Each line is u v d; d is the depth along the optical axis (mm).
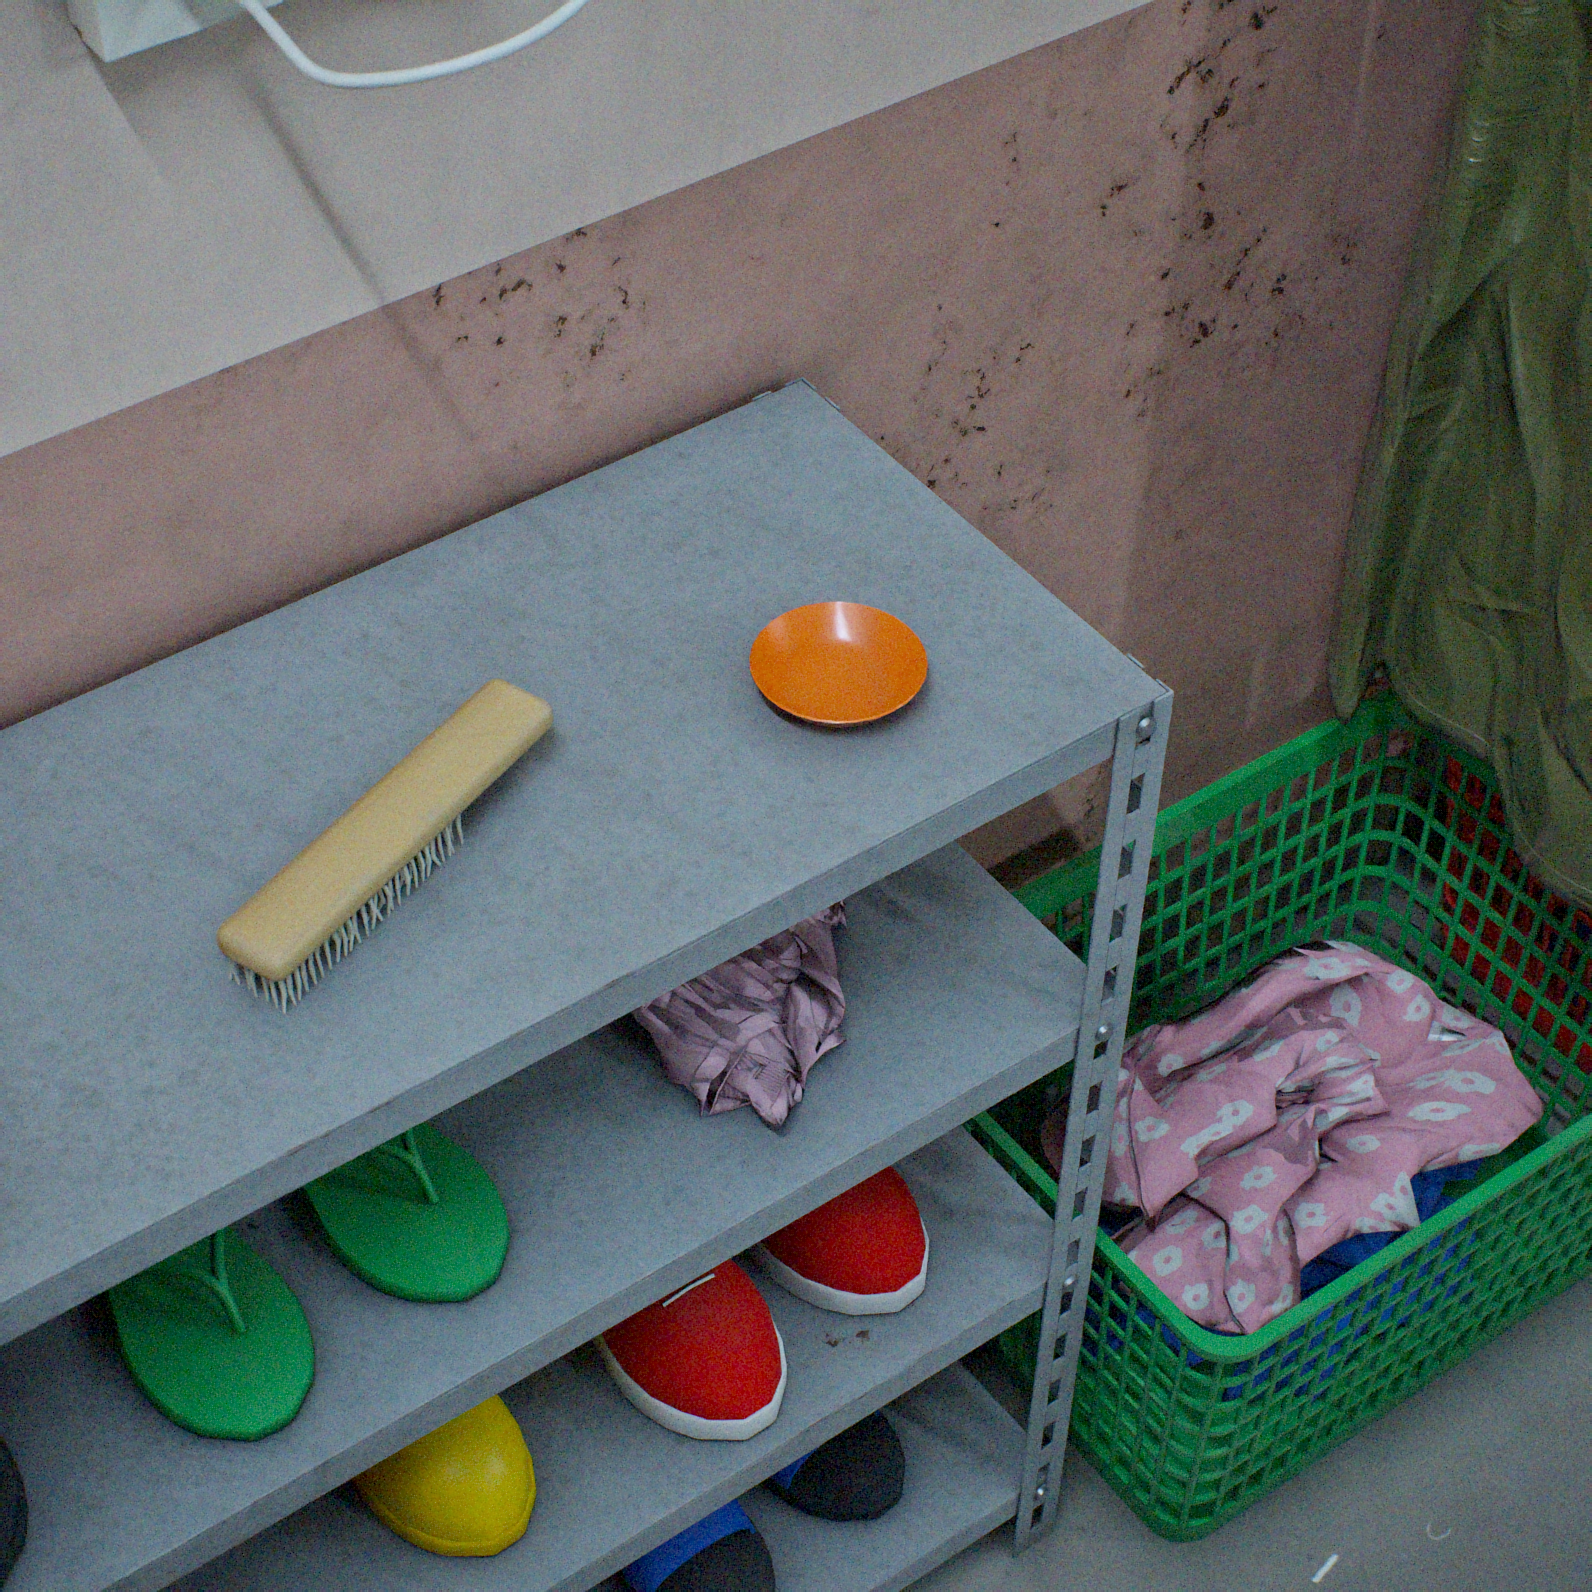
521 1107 1672
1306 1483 2161
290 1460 1513
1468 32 1953
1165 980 2307
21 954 1425
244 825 1486
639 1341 1793
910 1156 1956
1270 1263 2072
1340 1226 2118
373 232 1502
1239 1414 1979
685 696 1555
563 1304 1581
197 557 1559
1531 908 2276
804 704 1547
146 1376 1532
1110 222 1847
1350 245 2014
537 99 1515
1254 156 1895
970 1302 1877
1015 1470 2072
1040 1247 1907
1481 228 1792
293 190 1457
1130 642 2139
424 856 1473
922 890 1791
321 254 1490
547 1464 1792
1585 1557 2123
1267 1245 2070
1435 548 1977
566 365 1638
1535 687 1895
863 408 1810
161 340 1462
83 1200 1326
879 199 1710
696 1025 1688
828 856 1478
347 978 1418
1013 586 1619
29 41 1321
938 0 1645
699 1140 1658
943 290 1790
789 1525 2039
